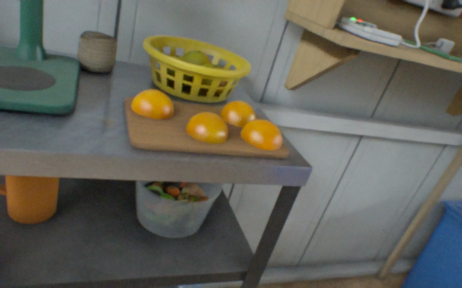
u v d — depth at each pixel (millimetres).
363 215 1532
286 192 614
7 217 669
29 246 624
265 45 989
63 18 809
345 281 1638
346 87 1146
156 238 719
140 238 708
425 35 1051
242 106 645
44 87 547
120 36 865
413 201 1586
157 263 663
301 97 1115
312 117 1106
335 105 1171
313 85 1104
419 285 1574
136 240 700
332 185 1373
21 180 614
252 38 966
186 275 658
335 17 728
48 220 688
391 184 1476
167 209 741
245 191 1256
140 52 899
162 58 662
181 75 676
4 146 432
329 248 1586
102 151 477
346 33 743
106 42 698
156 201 762
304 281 1572
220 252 730
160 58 664
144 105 574
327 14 737
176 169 516
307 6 808
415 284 1593
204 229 780
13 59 617
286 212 641
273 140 583
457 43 1102
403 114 1284
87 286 598
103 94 642
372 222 1578
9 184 627
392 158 1392
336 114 1174
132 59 902
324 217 1461
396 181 1475
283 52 1015
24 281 564
